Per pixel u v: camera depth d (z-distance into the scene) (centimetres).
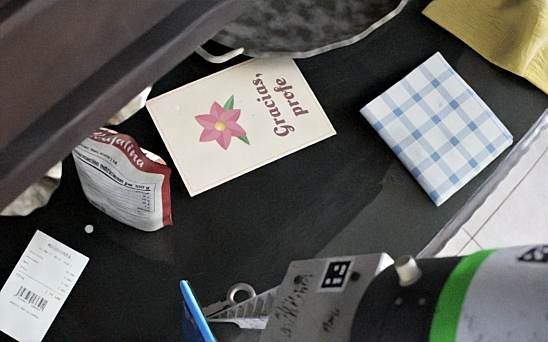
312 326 40.7
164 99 72.8
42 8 23.6
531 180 152.6
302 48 72.9
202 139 71.7
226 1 34.3
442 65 72.8
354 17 74.8
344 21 74.7
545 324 25.2
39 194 69.6
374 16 74.2
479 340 27.7
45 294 68.2
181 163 71.1
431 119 71.4
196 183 70.6
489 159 70.1
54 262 68.9
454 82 72.2
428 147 70.6
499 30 74.1
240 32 74.3
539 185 152.3
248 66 73.6
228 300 67.6
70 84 29.8
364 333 33.5
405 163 70.2
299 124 71.9
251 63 73.7
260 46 73.1
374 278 35.3
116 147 57.8
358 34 72.8
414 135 71.0
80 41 27.6
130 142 56.4
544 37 70.9
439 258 33.9
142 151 55.5
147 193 59.8
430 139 70.9
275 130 71.8
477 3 75.1
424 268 33.3
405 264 32.7
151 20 30.4
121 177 58.8
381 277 35.0
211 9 34.1
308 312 41.7
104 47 29.4
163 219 67.0
